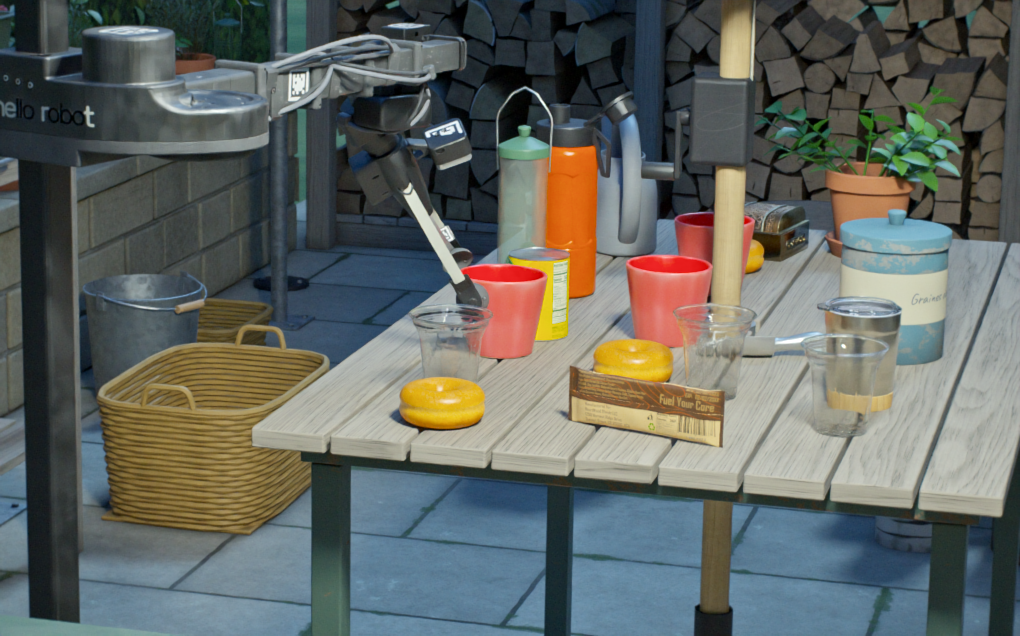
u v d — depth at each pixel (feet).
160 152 7.515
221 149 7.567
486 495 16.416
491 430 8.956
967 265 11.836
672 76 22.982
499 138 23.561
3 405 17.965
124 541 15.378
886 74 22.441
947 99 12.043
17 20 7.663
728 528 10.771
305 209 25.778
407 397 8.955
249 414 15.373
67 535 8.015
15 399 18.147
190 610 14.218
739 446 8.813
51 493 7.939
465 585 14.709
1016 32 21.782
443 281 22.608
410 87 9.392
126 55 7.456
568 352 10.077
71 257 7.860
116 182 19.505
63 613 8.048
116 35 7.462
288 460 15.959
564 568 12.920
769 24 22.623
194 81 8.058
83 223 19.077
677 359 9.998
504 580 14.806
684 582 14.827
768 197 24.348
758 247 11.563
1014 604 12.357
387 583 14.719
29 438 7.944
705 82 10.330
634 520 15.959
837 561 15.248
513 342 9.924
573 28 23.398
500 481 16.722
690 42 22.850
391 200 23.853
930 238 9.871
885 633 14.055
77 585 8.089
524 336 9.940
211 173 21.544
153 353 18.175
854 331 9.203
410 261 23.412
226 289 22.141
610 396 8.954
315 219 23.806
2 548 15.210
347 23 23.648
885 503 8.395
